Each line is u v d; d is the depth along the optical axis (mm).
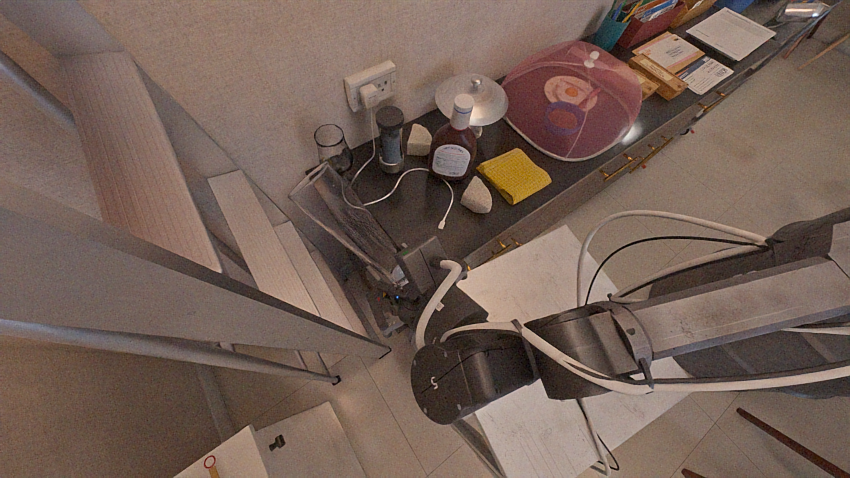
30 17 296
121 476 739
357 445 1222
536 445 504
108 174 263
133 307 188
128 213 249
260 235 522
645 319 215
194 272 204
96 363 847
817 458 1070
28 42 351
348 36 570
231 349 435
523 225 925
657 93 954
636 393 187
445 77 819
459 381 207
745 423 1299
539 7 819
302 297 479
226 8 432
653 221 1737
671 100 942
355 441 1227
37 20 300
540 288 625
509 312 601
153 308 200
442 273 277
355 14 545
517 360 230
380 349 1117
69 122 358
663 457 1236
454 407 208
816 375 187
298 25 505
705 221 317
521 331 214
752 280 215
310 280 743
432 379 226
